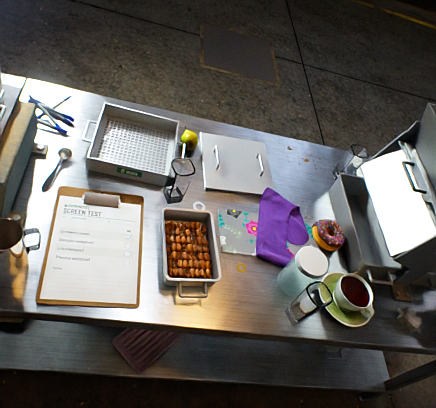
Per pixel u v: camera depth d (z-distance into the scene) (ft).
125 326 3.111
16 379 4.754
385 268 3.805
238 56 10.467
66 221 3.353
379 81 12.015
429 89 12.710
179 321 3.148
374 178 4.109
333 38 12.820
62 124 3.986
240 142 4.552
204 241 3.552
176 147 4.271
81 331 4.658
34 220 3.287
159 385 5.185
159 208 3.734
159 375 4.628
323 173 4.743
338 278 3.829
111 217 3.505
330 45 12.461
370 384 5.352
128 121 4.235
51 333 4.549
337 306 3.646
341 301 3.531
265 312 3.421
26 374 4.815
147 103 8.335
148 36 9.791
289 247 3.911
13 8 8.871
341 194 4.290
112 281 3.163
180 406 5.112
